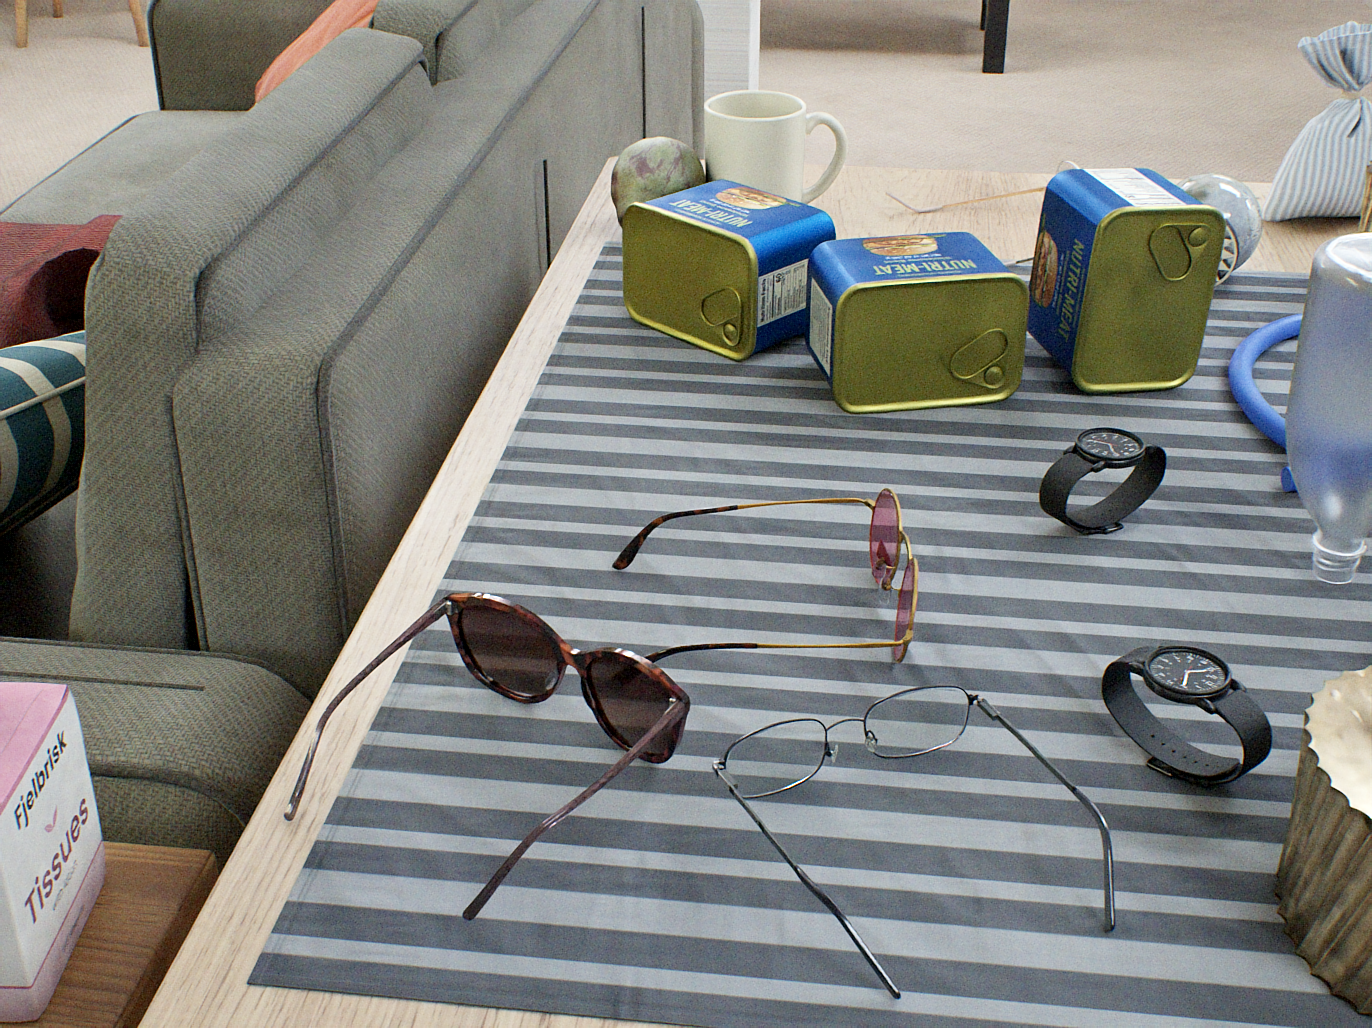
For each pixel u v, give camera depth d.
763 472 1.059
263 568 1.150
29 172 3.904
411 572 0.960
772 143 1.366
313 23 2.786
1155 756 0.806
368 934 0.714
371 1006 0.680
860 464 1.068
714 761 0.771
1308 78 4.555
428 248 1.297
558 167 1.693
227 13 2.791
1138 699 0.829
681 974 0.694
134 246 1.089
